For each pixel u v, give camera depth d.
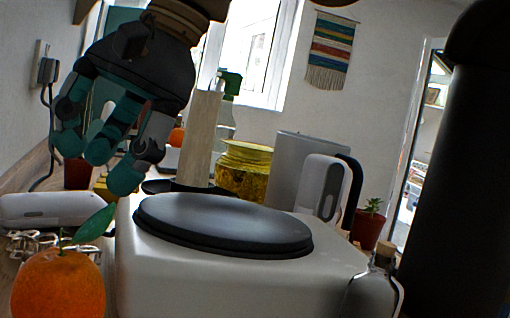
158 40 0.353
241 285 0.356
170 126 0.385
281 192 0.648
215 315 0.362
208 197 0.487
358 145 3.793
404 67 3.533
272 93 3.639
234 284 0.354
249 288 0.358
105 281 0.444
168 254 0.351
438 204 0.411
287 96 3.502
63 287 0.300
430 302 0.432
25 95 0.673
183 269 0.343
